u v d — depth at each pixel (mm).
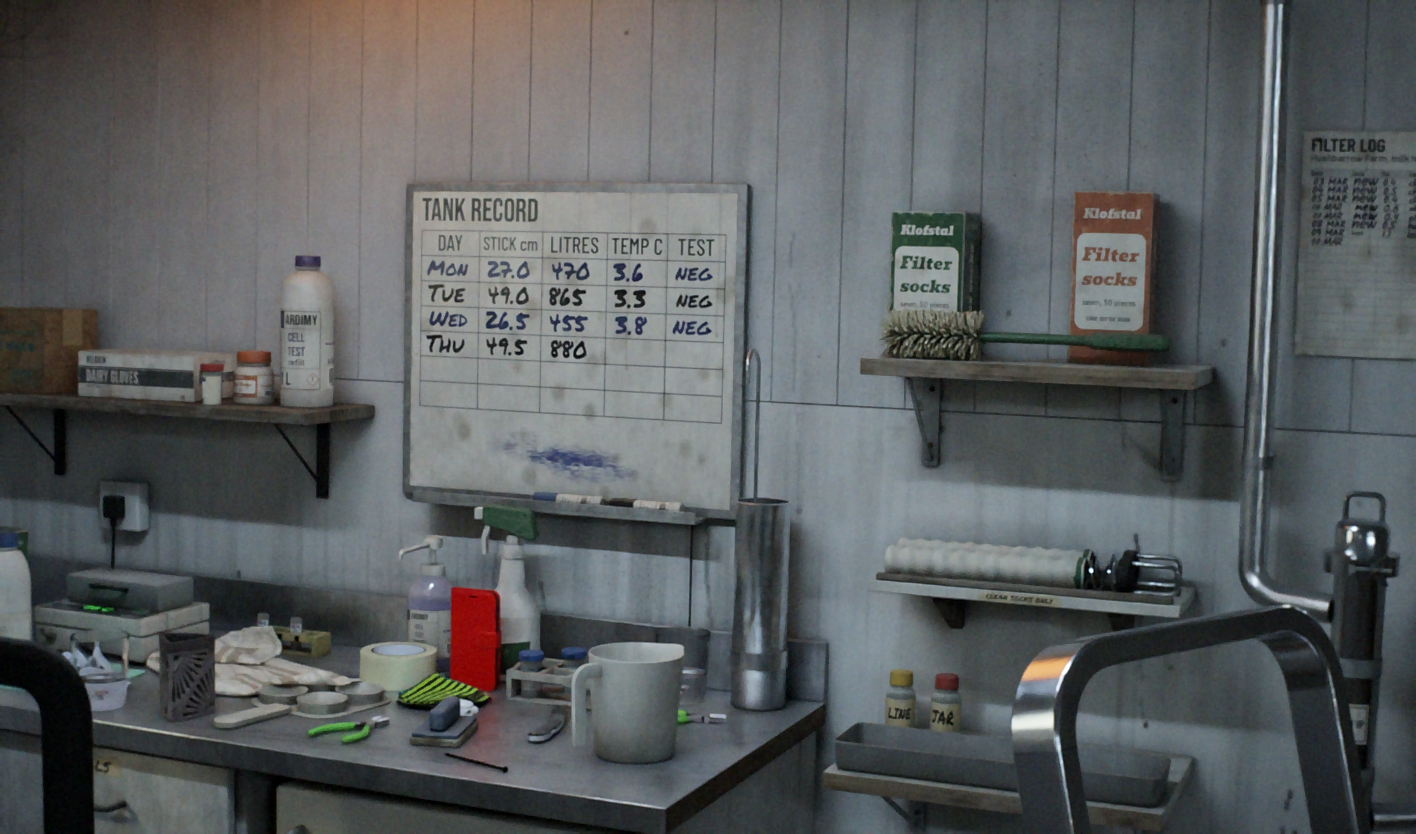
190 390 2910
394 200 2925
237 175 3039
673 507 2723
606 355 2783
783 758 2545
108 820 2482
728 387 2711
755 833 2455
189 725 2455
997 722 2604
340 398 2987
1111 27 2479
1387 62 2346
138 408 2899
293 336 2846
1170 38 2450
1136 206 2389
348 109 2948
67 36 3160
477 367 2870
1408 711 2388
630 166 2765
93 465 3194
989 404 2578
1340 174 2374
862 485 2659
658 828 2147
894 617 2653
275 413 2799
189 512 3120
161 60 3084
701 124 2716
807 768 2647
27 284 3227
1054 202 2525
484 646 2696
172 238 3098
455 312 2879
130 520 3128
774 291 2691
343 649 2965
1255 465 2351
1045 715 1342
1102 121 2492
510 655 2751
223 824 2407
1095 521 2533
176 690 2466
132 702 2570
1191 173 2452
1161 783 2262
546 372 2824
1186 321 2467
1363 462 2391
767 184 2684
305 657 2897
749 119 2687
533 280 2823
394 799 2365
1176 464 2478
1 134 3230
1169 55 2452
